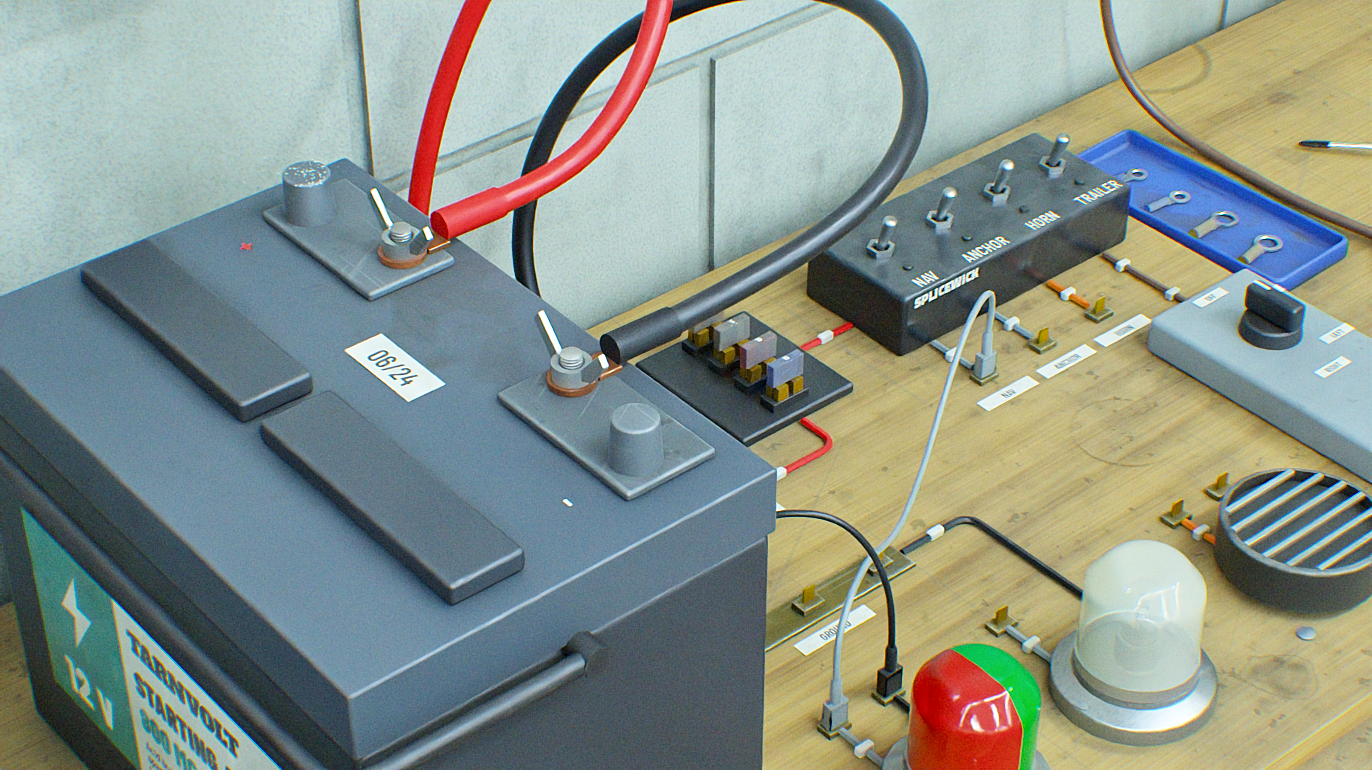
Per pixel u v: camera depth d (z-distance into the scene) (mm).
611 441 859
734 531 870
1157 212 1360
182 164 1087
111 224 1078
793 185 1358
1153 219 1340
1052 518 1138
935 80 1396
